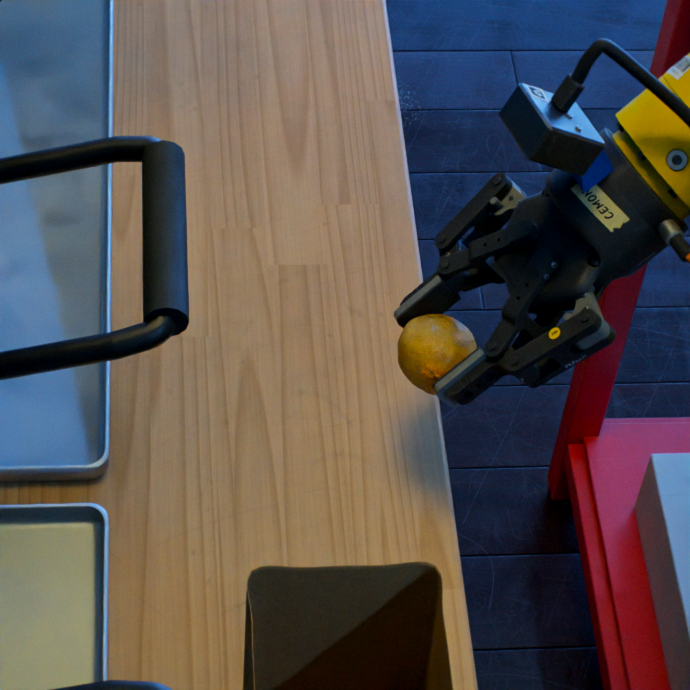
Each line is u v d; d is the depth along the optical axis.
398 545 1.105
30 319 1.196
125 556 1.089
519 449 2.280
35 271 1.222
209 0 1.412
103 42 1.369
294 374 1.184
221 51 1.376
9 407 1.150
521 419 2.310
